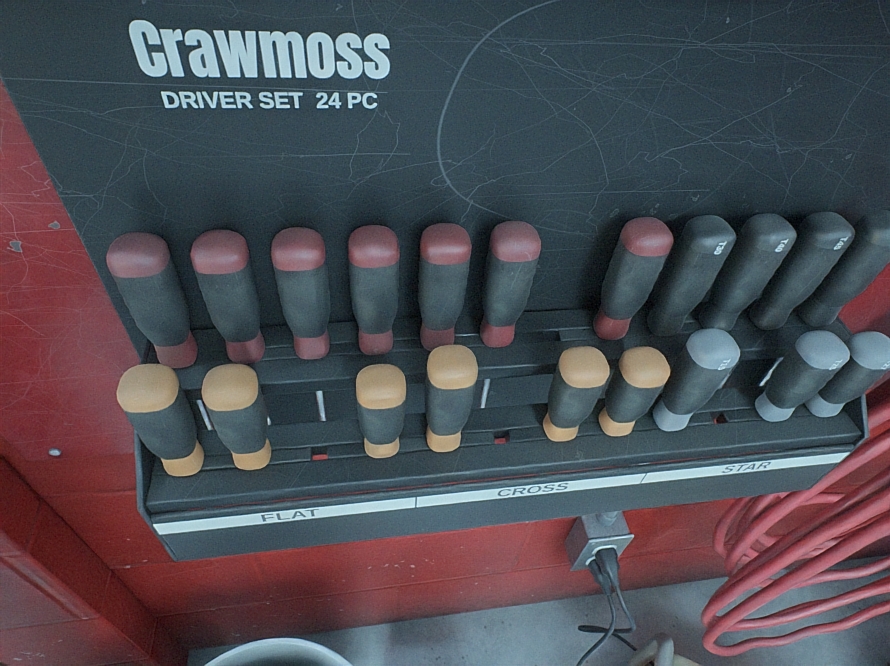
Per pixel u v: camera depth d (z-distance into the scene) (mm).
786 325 473
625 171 377
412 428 436
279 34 285
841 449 472
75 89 290
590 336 447
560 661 1074
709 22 313
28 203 336
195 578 810
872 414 524
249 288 352
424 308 387
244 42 286
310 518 422
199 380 391
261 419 364
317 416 529
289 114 316
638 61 323
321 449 424
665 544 999
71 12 265
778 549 668
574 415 403
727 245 380
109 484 600
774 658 1105
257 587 868
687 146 370
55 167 318
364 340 404
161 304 346
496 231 364
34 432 492
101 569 719
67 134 306
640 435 447
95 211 342
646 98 341
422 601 1032
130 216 348
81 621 710
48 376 444
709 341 384
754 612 1161
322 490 402
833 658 1113
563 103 335
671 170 382
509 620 1117
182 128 313
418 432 434
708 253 382
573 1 294
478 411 451
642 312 470
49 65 280
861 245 412
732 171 390
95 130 307
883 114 374
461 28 296
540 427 445
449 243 348
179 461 379
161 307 347
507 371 424
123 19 270
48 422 485
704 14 309
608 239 420
